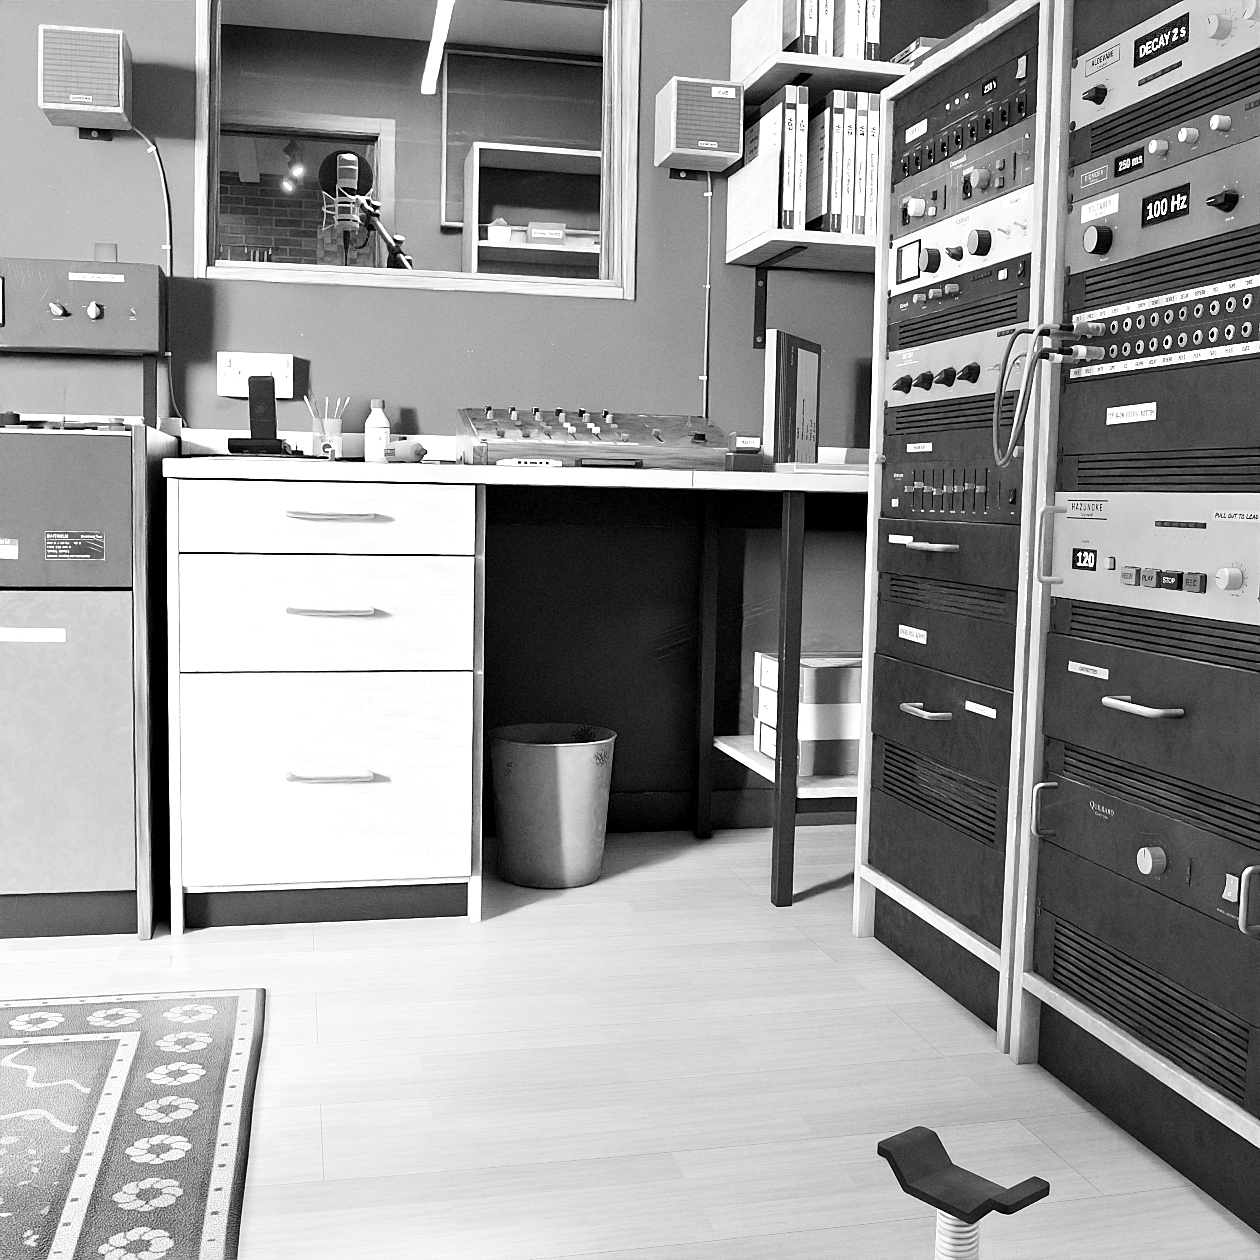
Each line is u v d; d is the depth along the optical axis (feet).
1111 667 5.400
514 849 8.672
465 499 7.654
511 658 9.879
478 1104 5.561
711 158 9.349
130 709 7.343
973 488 6.512
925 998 6.860
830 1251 4.506
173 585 7.401
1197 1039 5.255
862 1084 5.827
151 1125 5.250
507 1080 5.799
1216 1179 4.851
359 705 7.621
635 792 10.133
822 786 8.389
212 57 9.223
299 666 7.530
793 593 8.208
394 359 9.514
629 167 9.735
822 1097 5.692
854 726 8.745
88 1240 4.419
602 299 9.801
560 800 8.555
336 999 6.681
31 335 8.582
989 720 6.362
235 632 7.438
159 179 9.068
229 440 8.451
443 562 7.657
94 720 7.307
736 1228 4.642
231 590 7.414
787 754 8.288
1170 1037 5.033
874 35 9.070
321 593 7.523
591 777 8.626
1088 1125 5.460
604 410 9.045
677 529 10.070
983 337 6.438
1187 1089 4.869
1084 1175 5.045
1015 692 6.072
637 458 8.392
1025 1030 6.041
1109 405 5.432
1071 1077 5.791
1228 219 4.715
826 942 7.712
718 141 9.248
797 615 8.226
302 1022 6.378
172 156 9.073
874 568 7.624
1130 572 5.254
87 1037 6.077
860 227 9.161
